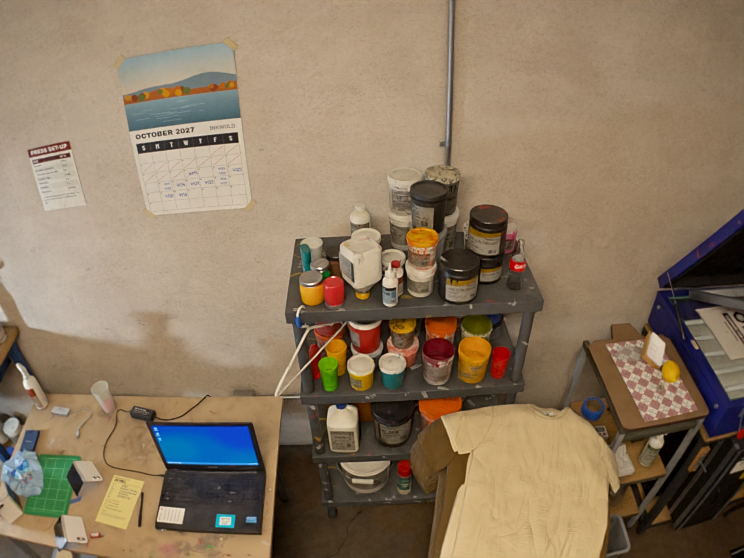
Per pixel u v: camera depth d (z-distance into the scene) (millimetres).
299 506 2453
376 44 1548
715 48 1508
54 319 2167
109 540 1510
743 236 1657
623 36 1516
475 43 1552
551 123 1729
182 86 1585
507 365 1917
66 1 1331
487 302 1607
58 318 2164
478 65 1599
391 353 1847
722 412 1604
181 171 1778
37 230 1872
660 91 1637
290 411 2586
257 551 1528
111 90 1561
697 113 1682
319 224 1949
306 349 1713
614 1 1438
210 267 2041
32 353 2299
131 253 1977
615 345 1970
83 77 1515
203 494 1673
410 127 1732
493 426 1733
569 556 1369
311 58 1566
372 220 1949
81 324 2192
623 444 2008
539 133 1753
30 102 1536
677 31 1485
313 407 1883
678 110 1680
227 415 1988
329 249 1707
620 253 2083
